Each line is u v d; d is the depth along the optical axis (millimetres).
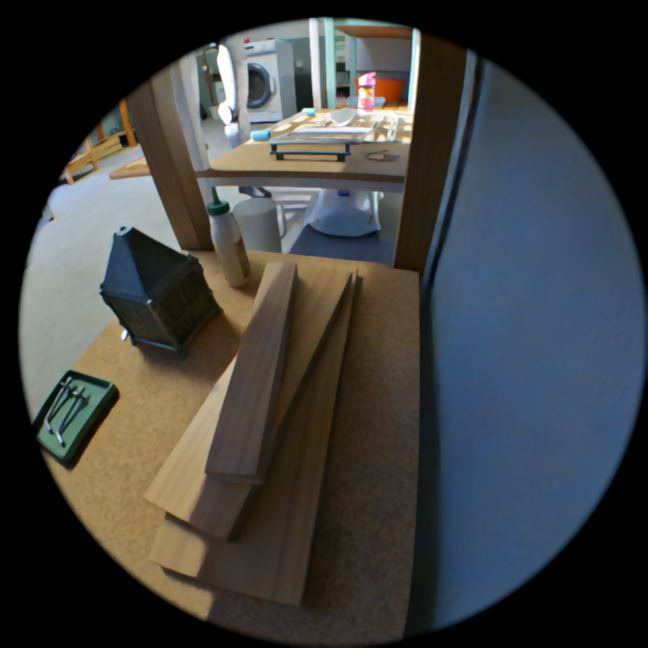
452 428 279
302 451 272
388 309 440
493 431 186
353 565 219
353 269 485
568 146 121
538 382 141
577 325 115
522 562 114
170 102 404
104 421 311
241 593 202
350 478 270
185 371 364
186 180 494
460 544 198
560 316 129
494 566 140
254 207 795
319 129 803
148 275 313
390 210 1117
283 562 206
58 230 1191
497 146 235
